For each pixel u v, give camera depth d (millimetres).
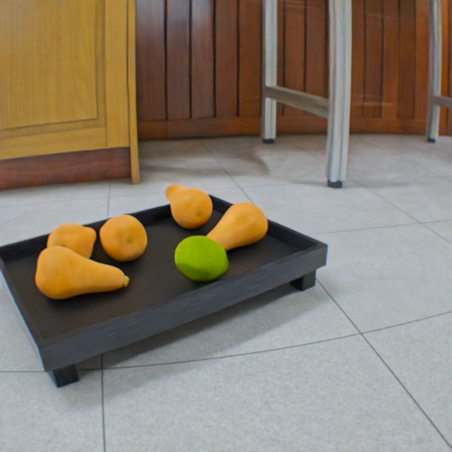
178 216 747
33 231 885
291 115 1845
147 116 1715
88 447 376
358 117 1911
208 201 757
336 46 1022
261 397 458
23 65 1000
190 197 742
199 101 1739
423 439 376
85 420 412
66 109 1073
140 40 1598
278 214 980
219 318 606
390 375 480
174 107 1726
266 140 1676
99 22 1017
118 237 621
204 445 391
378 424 407
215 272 584
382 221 943
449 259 763
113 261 657
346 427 408
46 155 1169
